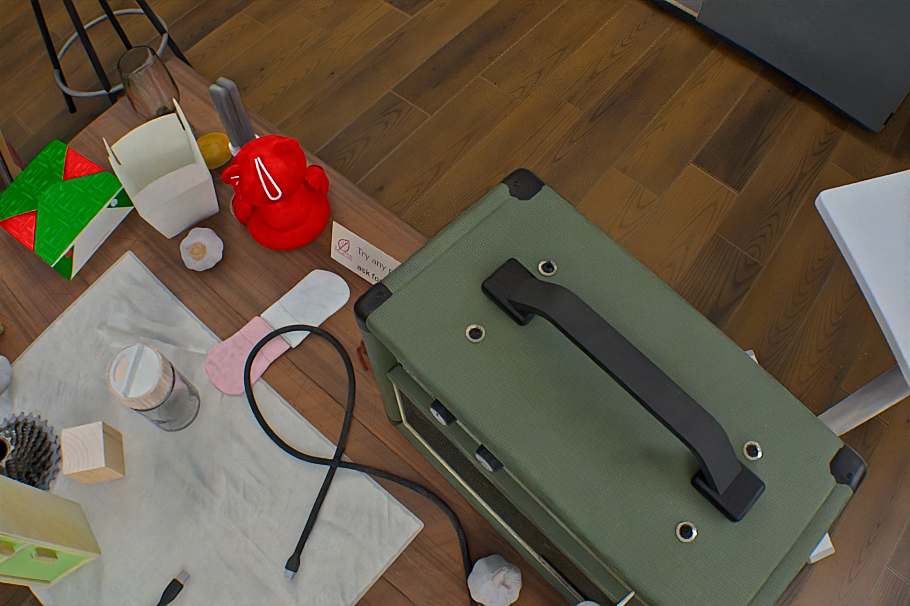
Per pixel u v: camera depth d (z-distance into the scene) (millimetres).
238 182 696
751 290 1616
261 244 784
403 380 536
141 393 609
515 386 426
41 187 795
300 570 644
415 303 453
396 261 736
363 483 684
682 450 405
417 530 662
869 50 1583
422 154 1812
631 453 405
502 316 448
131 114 916
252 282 790
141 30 2083
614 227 1702
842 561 1316
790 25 1715
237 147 827
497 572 599
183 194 757
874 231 843
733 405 417
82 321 769
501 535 637
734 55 1981
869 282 808
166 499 676
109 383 614
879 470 1402
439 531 662
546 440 411
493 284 445
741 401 418
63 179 807
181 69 952
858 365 1520
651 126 1848
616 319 445
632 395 386
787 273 1636
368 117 1874
